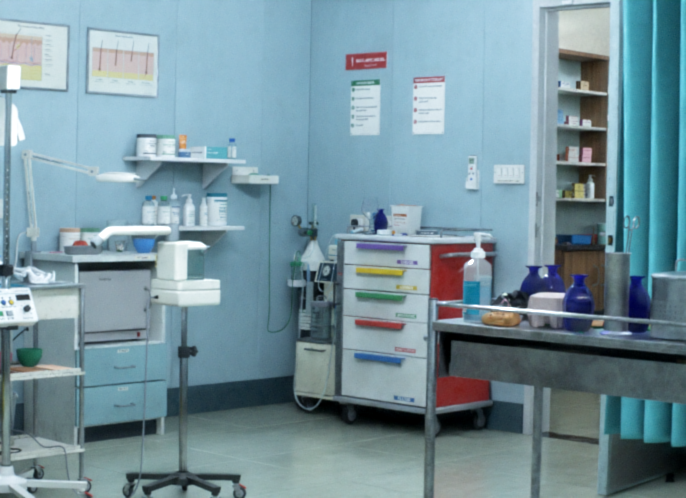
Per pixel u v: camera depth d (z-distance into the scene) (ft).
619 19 18.007
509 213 23.330
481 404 23.273
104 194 23.093
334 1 25.892
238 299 25.305
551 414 25.310
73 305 17.724
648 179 16.680
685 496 18.322
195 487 18.459
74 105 22.583
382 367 23.039
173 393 24.280
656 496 18.320
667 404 16.503
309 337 24.974
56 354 21.442
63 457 20.239
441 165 24.275
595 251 30.722
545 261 23.197
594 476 19.648
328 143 26.050
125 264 22.928
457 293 22.804
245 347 25.474
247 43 25.187
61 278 21.316
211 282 17.352
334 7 25.894
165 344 22.314
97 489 18.137
